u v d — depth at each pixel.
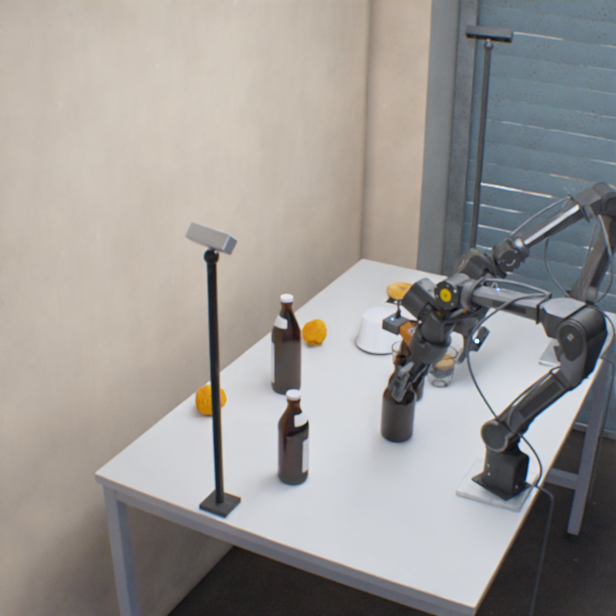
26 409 1.868
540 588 2.697
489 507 1.816
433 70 2.962
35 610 2.011
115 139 1.948
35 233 1.788
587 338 1.596
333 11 2.702
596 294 2.257
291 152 2.661
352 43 2.860
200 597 2.644
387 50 2.952
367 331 2.359
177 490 1.845
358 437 2.033
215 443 1.736
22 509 1.912
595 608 2.612
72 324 1.951
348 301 2.644
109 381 2.111
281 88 2.531
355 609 2.618
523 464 1.809
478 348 2.201
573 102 3.030
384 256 3.235
